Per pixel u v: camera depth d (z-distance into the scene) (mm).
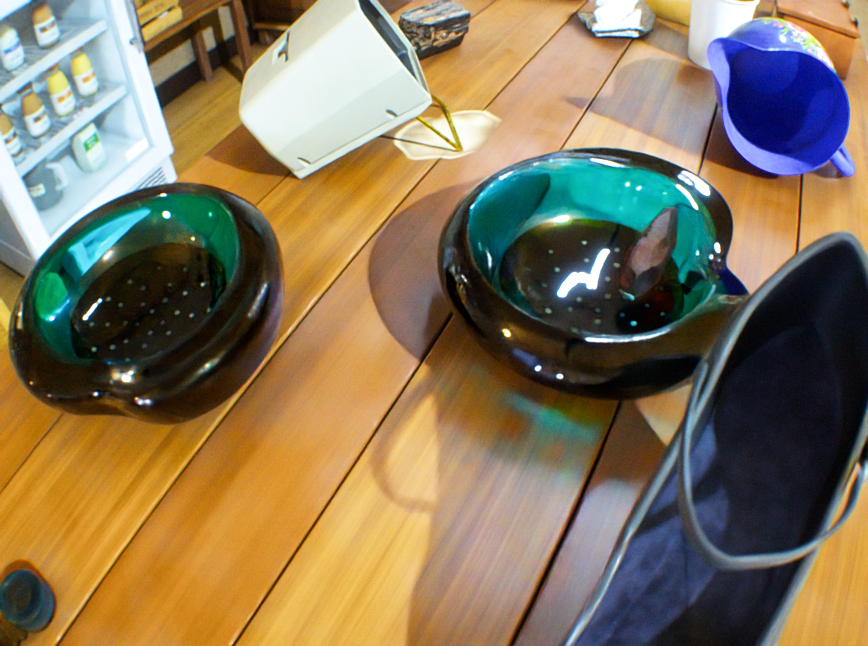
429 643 224
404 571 245
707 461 204
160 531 256
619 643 201
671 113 466
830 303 202
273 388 308
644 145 435
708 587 193
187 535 255
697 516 200
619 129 449
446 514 261
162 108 1999
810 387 204
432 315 335
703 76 512
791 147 422
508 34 567
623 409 292
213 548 252
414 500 266
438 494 268
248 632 226
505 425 289
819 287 197
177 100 2027
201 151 1781
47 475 273
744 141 408
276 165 434
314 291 350
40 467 276
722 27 479
